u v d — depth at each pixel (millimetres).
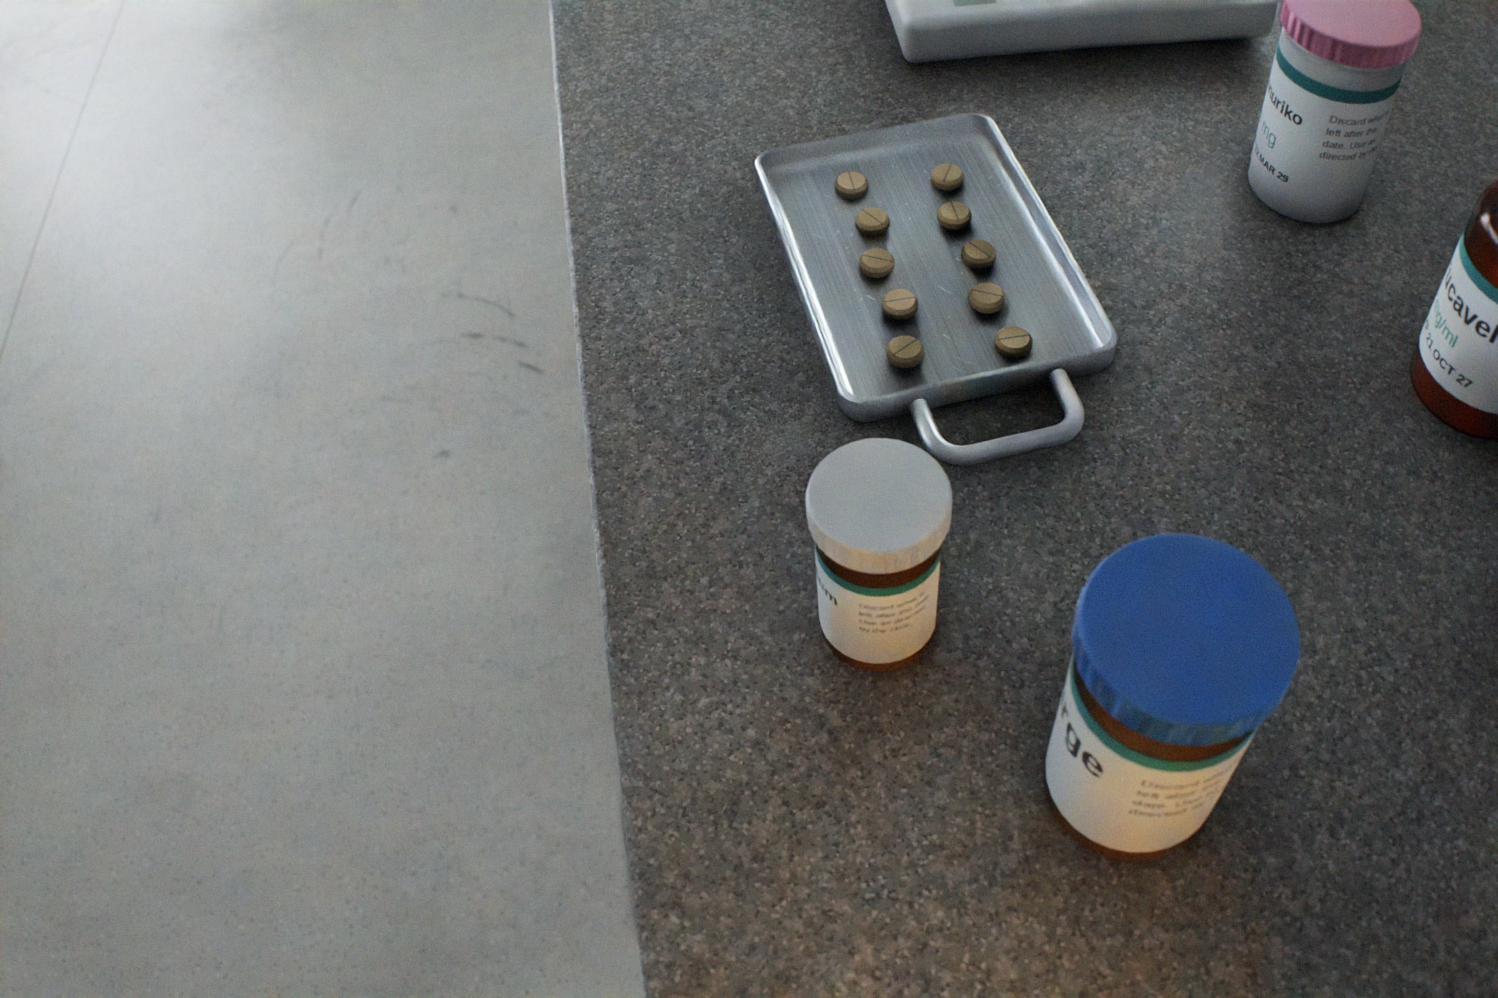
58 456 1805
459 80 2281
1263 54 662
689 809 430
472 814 1426
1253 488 491
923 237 584
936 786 428
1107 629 341
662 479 515
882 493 405
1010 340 532
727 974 395
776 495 506
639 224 608
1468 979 370
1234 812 413
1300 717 431
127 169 2223
